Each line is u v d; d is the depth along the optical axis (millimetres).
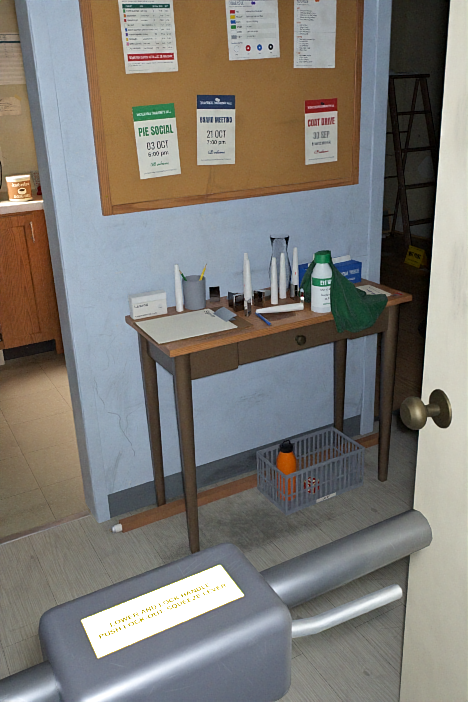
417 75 5688
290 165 2336
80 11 1858
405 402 1063
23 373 3726
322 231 2508
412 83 6279
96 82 1927
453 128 947
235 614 423
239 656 412
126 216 2116
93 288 2136
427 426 1130
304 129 2319
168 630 412
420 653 1269
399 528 514
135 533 2344
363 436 2923
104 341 2211
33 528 2389
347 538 503
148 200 2121
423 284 5045
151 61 1991
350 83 2353
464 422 1017
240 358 2071
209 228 2273
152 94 2024
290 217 2419
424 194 6439
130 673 384
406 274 5320
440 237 1016
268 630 420
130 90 1988
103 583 2113
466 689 1117
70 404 3333
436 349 1069
